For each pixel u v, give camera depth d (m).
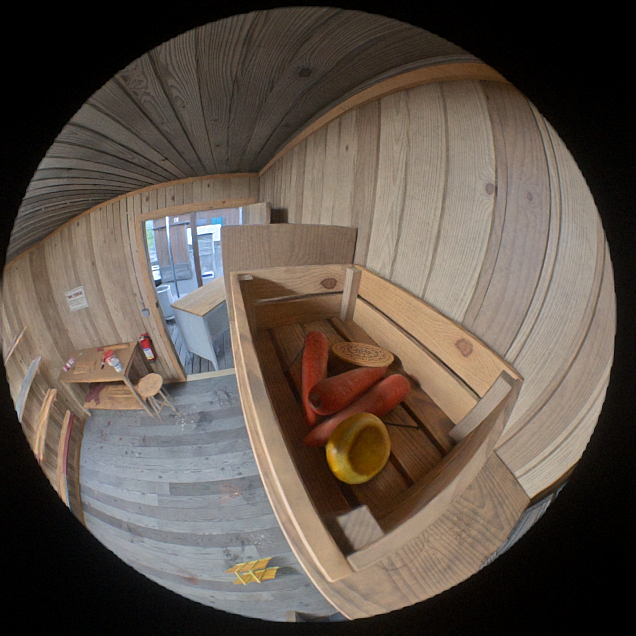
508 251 0.136
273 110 0.351
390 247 0.336
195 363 2.442
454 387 0.197
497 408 0.109
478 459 0.060
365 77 0.164
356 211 0.405
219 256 7.618
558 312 0.077
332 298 0.393
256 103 0.297
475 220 0.170
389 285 0.299
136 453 1.092
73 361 0.992
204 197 1.313
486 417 0.129
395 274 0.347
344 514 0.054
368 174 0.334
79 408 0.977
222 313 2.738
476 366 0.167
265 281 0.320
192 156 0.667
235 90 0.215
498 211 0.135
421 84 0.108
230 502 1.019
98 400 1.223
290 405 0.230
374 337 0.355
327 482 0.145
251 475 1.302
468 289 0.206
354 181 0.391
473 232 0.178
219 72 0.120
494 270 0.162
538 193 0.063
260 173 1.311
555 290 0.079
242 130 0.482
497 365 0.139
